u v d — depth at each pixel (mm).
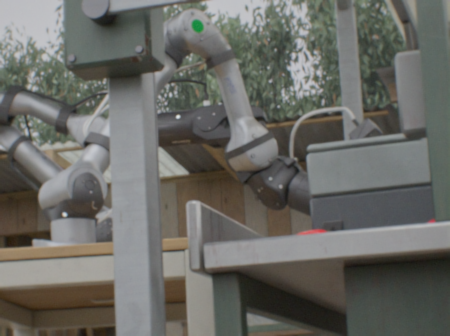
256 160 2028
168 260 1693
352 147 1731
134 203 1490
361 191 1715
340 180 1724
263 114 2256
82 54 1478
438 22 1517
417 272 1530
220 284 1558
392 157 1705
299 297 1912
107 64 1471
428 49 1514
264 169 2068
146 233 1479
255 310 1653
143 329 1457
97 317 2385
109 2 1451
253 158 2026
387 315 1531
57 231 1851
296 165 2061
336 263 1525
